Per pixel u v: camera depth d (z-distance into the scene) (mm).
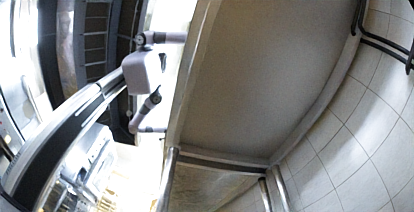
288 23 339
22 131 527
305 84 464
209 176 886
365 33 212
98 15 1304
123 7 1481
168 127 628
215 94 519
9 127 355
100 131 1787
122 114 2690
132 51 1919
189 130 634
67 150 361
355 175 263
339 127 405
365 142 258
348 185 278
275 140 660
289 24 340
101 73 1913
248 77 471
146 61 733
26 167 165
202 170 840
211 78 481
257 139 656
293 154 660
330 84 420
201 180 926
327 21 295
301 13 307
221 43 406
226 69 458
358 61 308
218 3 291
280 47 393
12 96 381
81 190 1272
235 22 362
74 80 1608
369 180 191
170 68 2777
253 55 422
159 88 967
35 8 1233
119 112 2662
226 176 882
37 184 190
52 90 2113
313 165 500
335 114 439
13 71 341
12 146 378
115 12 1462
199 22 369
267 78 467
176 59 2659
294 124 591
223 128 619
